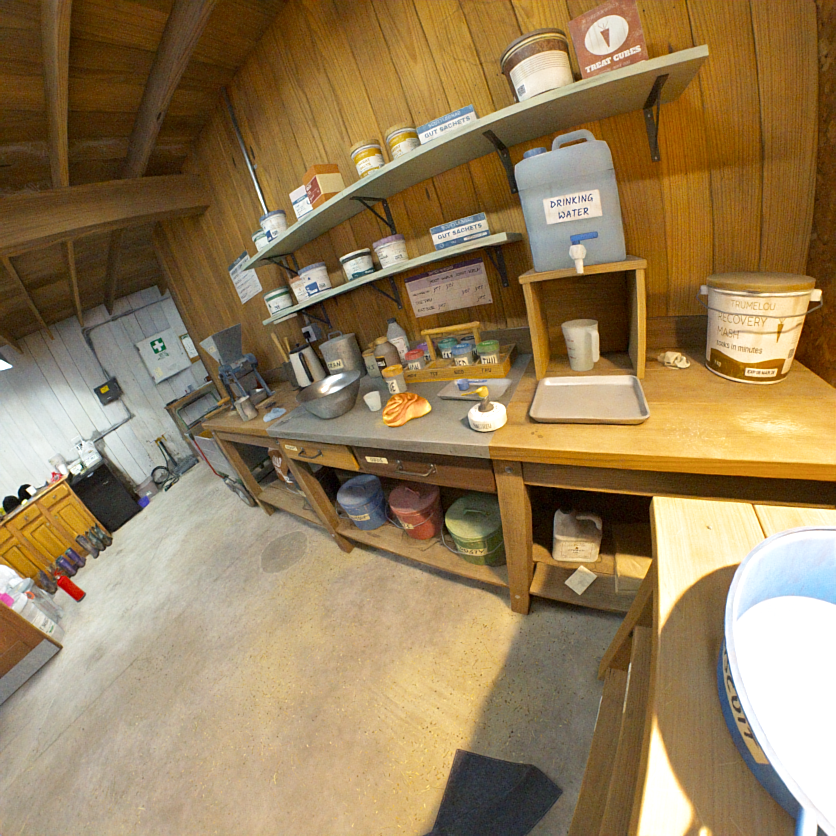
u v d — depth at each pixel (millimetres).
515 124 521
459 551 1087
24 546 1778
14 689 905
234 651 1144
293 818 527
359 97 745
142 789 574
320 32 623
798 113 249
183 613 1411
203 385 3769
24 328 1901
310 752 716
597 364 777
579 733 582
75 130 659
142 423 3318
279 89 823
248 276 1582
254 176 1128
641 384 613
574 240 515
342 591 1354
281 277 1458
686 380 559
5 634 952
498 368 879
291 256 1331
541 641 881
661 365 655
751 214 427
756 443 336
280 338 1754
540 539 1061
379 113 760
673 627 246
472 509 1028
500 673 833
